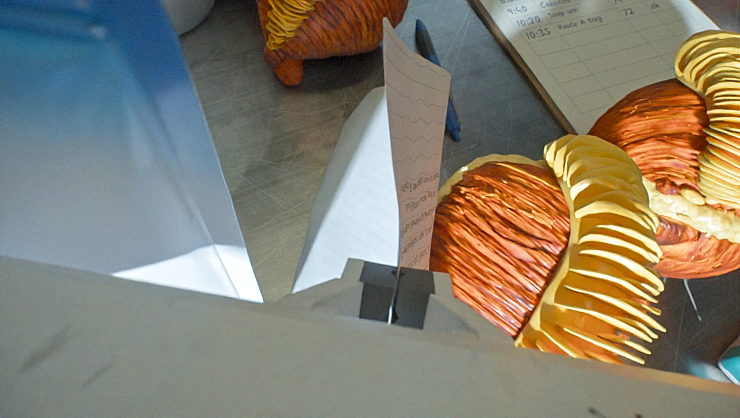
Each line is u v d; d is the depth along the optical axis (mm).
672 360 269
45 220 94
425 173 171
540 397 63
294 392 57
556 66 380
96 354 58
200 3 370
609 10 421
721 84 203
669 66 389
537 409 60
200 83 352
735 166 198
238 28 384
